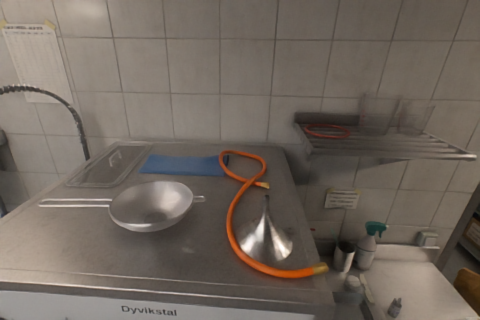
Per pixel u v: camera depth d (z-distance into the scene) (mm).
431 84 914
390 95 940
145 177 765
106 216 584
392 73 907
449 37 847
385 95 941
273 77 943
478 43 849
